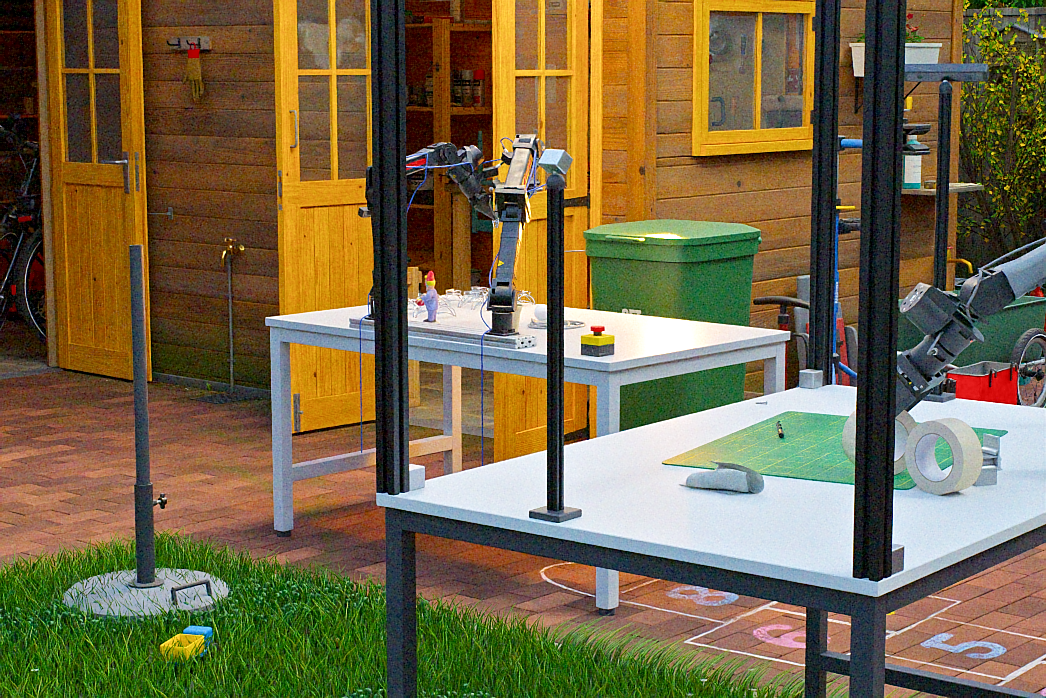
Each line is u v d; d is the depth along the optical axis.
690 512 3.102
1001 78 11.563
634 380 5.448
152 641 5.232
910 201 8.992
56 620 5.237
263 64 8.782
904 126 7.409
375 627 5.146
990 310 3.283
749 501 3.179
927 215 9.120
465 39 11.125
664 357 5.520
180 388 9.312
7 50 12.358
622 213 7.554
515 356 5.581
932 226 9.164
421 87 11.201
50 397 9.063
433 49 10.613
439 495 3.226
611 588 5.462
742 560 2.816
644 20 7.372
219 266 9.129
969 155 11.529
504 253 5.714
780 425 3.805
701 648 5.169
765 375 5.972
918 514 3.087
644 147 7.443
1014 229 11.461
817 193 4.258
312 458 7.660
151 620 5.304
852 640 2.730
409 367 8.785
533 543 3.065
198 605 5.301
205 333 9.247
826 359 4.302
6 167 12.168
